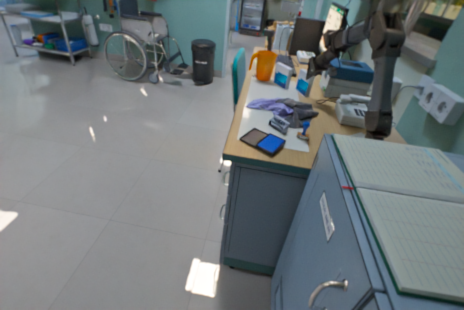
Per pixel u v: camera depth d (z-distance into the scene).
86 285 1.148
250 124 1.000
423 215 0.457
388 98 0.814
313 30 1.876
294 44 1.949
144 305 1.106
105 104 2.577
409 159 0.608
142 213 1.510
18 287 1.112
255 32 6.253
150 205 1.566
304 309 0.629
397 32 0.779
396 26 0.816
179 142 2.160
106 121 2.313
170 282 1.198
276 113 1.071
